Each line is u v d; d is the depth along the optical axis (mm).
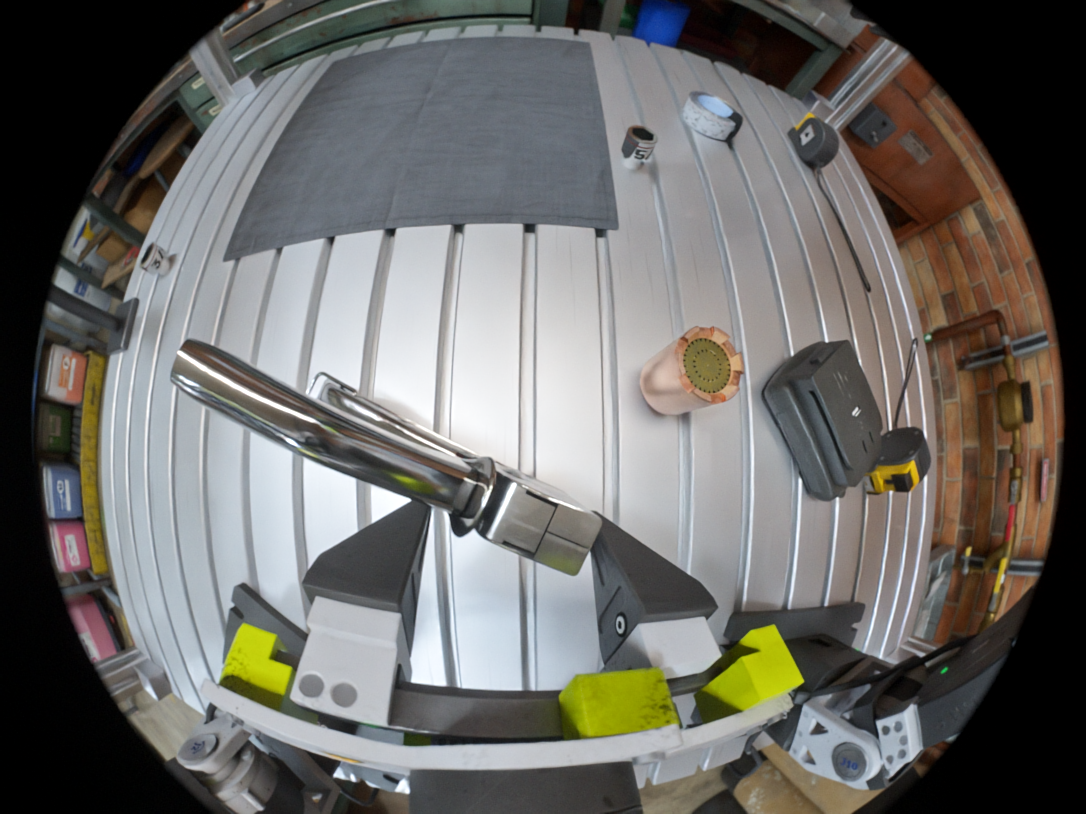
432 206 216
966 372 523
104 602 589
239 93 204
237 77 177
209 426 184
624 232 228
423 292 210
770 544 216
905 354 255
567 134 234
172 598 161
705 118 232
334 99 221
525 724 59
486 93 233
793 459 232
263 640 60
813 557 218
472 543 198
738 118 226
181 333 186
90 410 663
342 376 200
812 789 411
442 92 230
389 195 214
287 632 168
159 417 177
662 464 213
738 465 218
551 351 214
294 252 204
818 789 388
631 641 83
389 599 69
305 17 164
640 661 76
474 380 207
